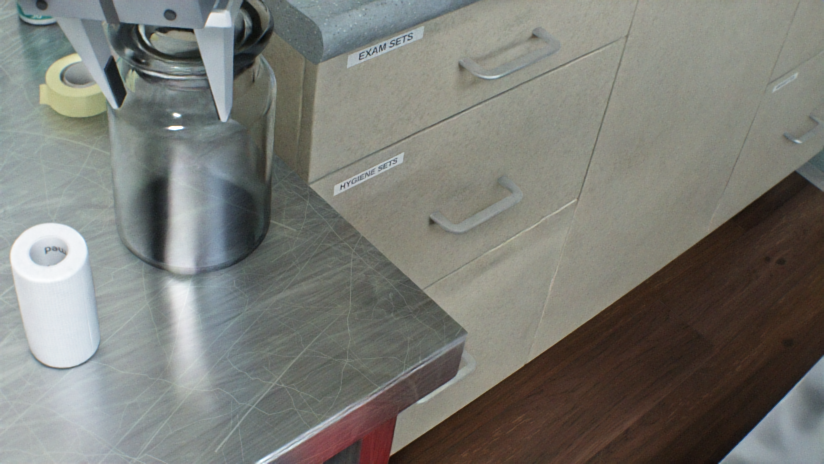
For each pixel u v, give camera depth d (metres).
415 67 0.934
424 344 0.632
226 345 0.611
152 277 0.641
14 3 0.834
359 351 0.622
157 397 0.578
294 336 0.623
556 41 1.021
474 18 0.950
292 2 0.805
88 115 0.740
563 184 1.298
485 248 1.255
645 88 1.297
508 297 1.393
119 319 0.614
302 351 0.616
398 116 0.963
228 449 0.560
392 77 0.920
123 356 0.595
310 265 0.666
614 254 1.577
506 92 1.071
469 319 1.349
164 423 0.566
